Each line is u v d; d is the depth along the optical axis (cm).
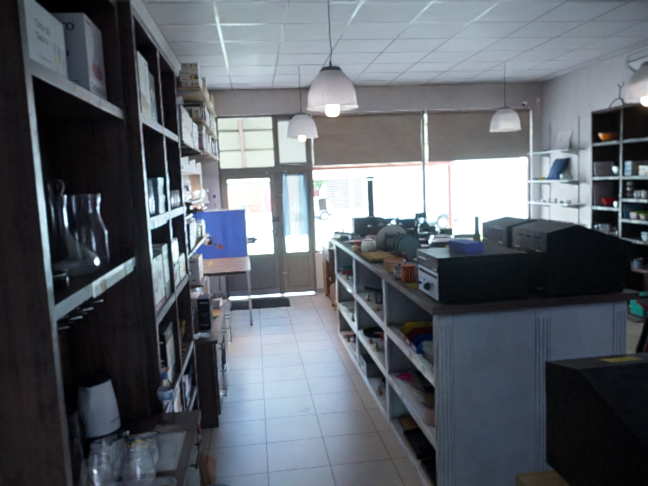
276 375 523.1
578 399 149.6
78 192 209.6
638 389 141.4
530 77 853.7
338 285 632.3
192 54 607.5
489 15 508.1
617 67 718.9
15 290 122.3
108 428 199.2
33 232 121.5
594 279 284.7
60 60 168.6
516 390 288.7
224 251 823.9
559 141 855.7
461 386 284.4
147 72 242.8
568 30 575.1
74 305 141.2
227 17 478.7
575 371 150.3
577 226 280.3
